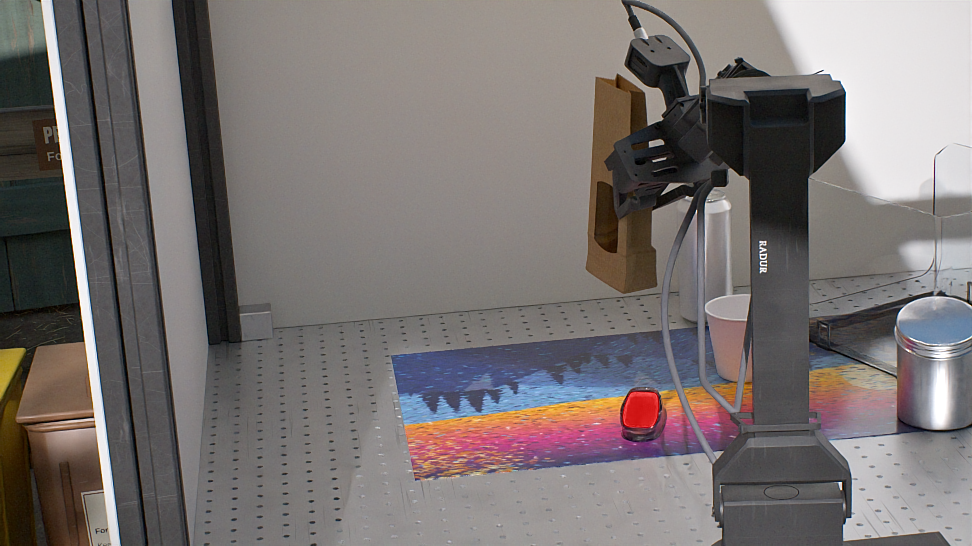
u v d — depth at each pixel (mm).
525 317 2403
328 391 2198
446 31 2330
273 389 2212
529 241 2420
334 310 2418
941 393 1970
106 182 1151
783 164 1347
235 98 2325
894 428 1997
